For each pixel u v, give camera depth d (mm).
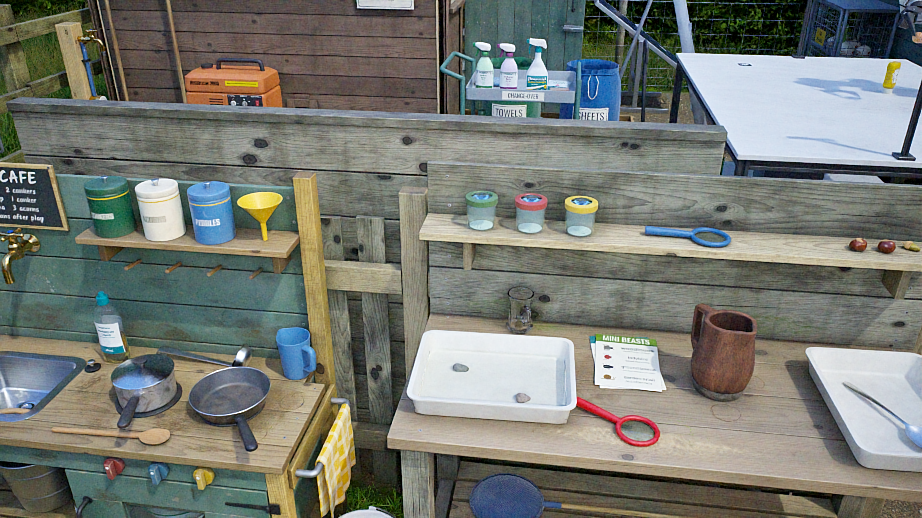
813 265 1692
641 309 1810
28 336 2128
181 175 1999
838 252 1579
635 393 1599
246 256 1892
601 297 1811
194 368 1986
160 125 1939
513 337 1702
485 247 1796
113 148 1991
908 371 1647
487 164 1707
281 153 1924
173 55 4552
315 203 1784
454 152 1853
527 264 1800
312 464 2037
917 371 1633
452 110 4718
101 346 1991
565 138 1794
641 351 1735
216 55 4511
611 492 2017
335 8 4274
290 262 1880
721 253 1587
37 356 2033
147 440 1715
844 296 1715
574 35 4635
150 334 2057
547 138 1801
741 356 1512
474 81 3752
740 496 2004
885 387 1613
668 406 1558
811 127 2948
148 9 4440
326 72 4455
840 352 1652
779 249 1592
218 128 1919
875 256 1562
